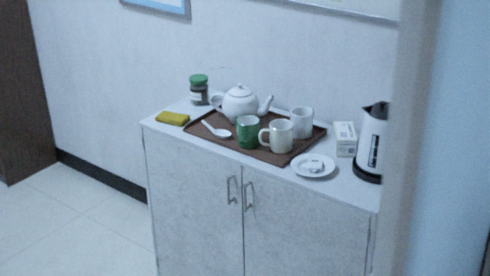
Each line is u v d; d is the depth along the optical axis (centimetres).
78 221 307.1
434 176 92.4
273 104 236.0
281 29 219.0
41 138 344.7
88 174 343.6
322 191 182.5
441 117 86.6
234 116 215.8
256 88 238.2
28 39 319.7
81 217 310.1
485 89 103.2
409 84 71.9
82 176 344.9
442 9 74.0
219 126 219.9
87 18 288.1
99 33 287.0
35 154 344.4
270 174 192.6
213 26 239.3
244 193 198.8
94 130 323.5
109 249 287.0
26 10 313.9
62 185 337.0
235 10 229.0
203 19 241.2
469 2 82.1
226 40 238.0
